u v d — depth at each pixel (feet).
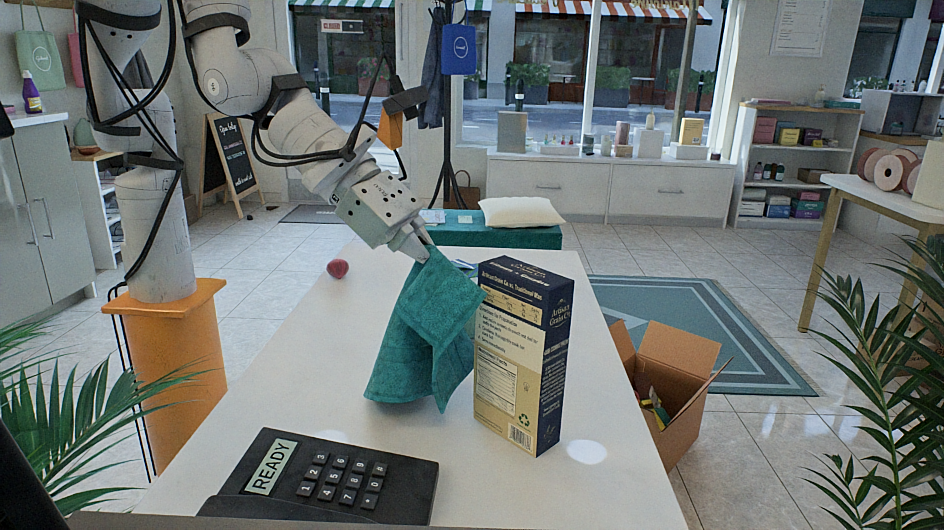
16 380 6.695
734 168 13.358
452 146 14.378
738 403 6.779
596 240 12.698
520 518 1.800
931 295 2.750
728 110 13.959
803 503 5.242
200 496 1.837
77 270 8.470
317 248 11.570
